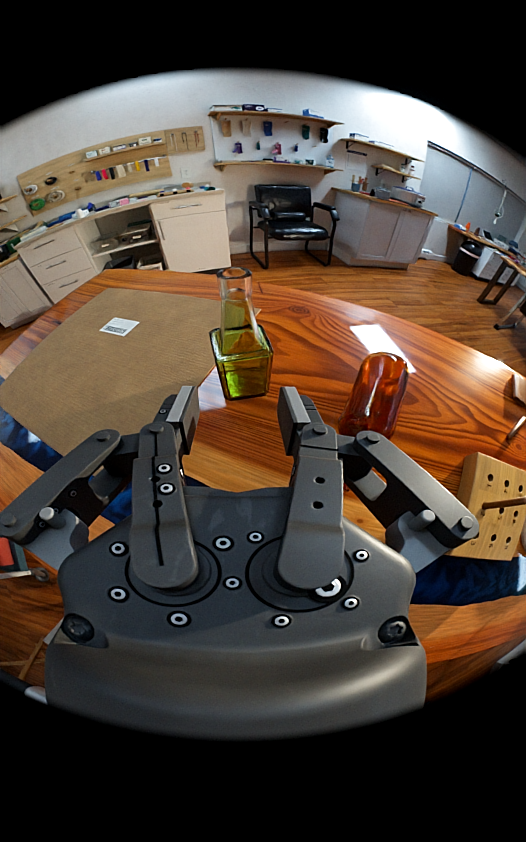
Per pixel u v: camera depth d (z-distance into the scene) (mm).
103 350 426
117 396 370
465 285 1922
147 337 434
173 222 1246
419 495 56
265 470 306
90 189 1007
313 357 396
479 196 950
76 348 437
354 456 81
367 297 1647
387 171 1024
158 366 396
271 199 1397
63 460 69
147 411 353
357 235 1574
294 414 98
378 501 72
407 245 1597
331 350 403
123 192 1160
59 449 326
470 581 176
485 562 187
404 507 61
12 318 1600
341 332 426
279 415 126
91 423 347
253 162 980
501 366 378
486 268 1806
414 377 369
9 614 507
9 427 354
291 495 60
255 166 1111
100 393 375
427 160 708
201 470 310
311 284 1737
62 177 764
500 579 155
